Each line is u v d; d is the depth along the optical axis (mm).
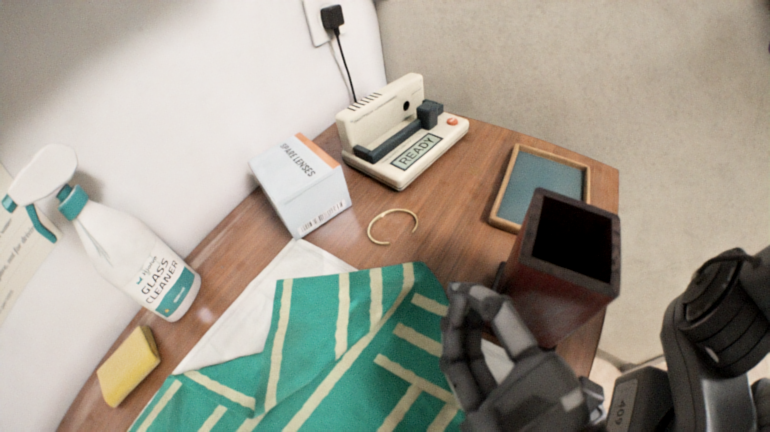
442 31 451
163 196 307
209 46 277
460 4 391
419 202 368
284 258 337
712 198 297
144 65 220
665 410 166
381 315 264
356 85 544
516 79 439
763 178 191
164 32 220
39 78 120
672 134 303
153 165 280
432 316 264
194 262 353
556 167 370
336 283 305
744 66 142
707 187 296
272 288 312
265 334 275
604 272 153
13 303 136
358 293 294
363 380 235
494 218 316
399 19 477
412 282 281
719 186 275
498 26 385
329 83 483
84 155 197
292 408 222
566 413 97
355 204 381
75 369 220
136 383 230
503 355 232
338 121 371
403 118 447
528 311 193
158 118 263
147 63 222
